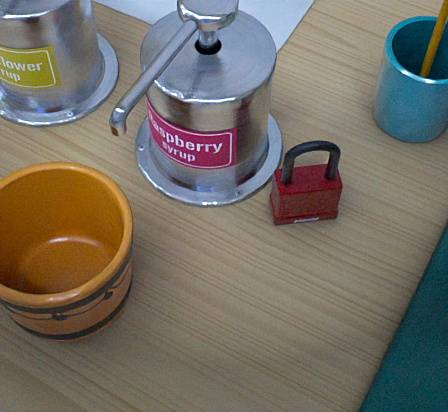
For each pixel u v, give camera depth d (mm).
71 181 527
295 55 685
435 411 501
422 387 509
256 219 592
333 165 545
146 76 463
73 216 558
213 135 543
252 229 587
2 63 601
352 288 560
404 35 608
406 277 566
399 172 617
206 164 572
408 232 586
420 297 545
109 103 653
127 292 537
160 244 579
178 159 576
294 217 582
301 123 643
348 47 690
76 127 639
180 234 584
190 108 517
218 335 540
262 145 597
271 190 606
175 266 569
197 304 552
